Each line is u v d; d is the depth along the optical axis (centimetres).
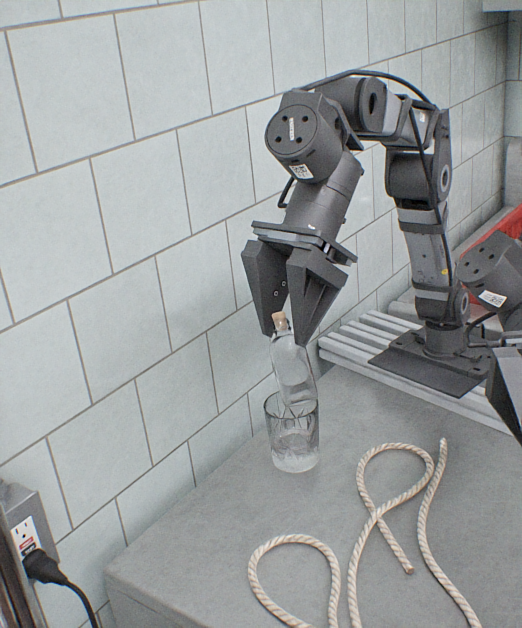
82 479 95.2
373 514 95.8
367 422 118.4
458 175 182.0
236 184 110.0
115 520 102.0
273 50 111.1
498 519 95.4
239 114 107.4
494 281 77.8
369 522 94.8
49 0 77.5
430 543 92.8
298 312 73.8
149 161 94.3
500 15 185.5
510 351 74.1
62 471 92.1
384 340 134.4
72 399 91.2
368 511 99.3
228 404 119.2
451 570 88.3
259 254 76.3
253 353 122.3
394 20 140.3
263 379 126.4
